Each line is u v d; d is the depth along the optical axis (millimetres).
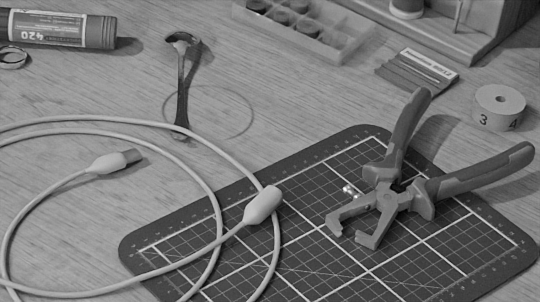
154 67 1031
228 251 878
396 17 1094
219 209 904
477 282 878
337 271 873
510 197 952
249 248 882
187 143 964
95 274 855
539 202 950
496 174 938
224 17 1093
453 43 1073
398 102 1026
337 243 894
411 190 915
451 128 1007
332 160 960
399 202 913
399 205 914
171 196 919
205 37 1068
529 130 1014
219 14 1095
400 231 909
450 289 870
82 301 836
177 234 886
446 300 862
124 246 873
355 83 1039
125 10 1087
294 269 871
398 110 1018
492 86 1025
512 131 1011
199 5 1103
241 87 1022
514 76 1066
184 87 1015
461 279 879
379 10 1100
